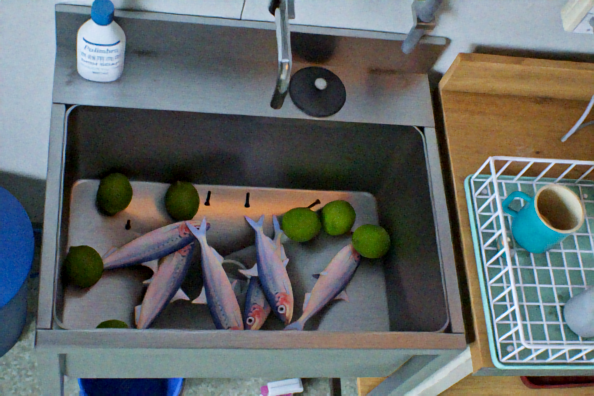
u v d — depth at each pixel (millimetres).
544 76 1502
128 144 1482
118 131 1441
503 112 1531
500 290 1373
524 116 1538
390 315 1588
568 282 1394
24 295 1841
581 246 1441
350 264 1593
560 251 1418
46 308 1209
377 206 1687
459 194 1438
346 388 2140
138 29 1369
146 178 1597
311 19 1400
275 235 1609
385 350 1296
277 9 1216
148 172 1577
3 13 1342
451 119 1501
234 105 1417
